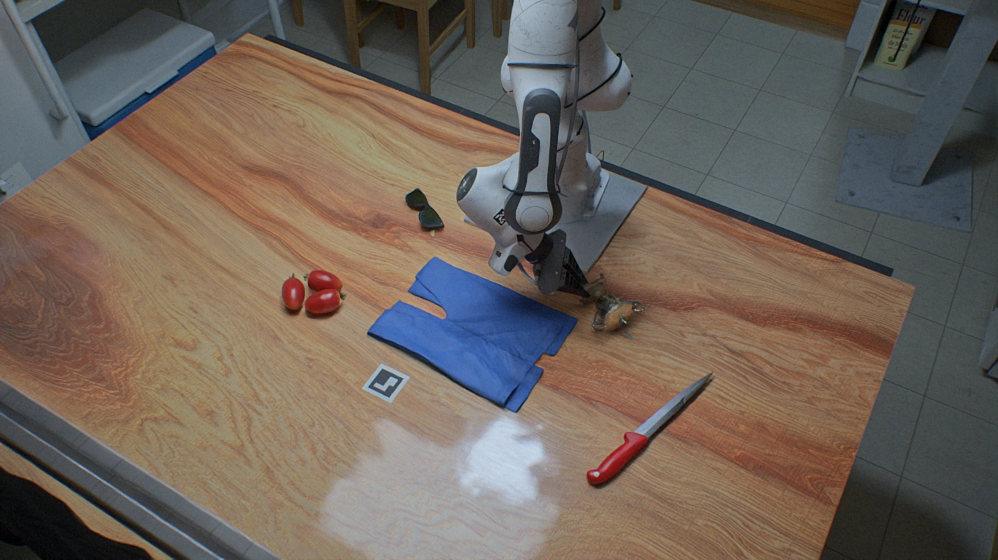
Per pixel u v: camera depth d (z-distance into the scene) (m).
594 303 1.682
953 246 2.849
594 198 1.858
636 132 3.251
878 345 1.615
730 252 1.776
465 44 3.648
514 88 1.331
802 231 2.895
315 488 1.413
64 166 1.952
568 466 1.441
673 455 1.456
